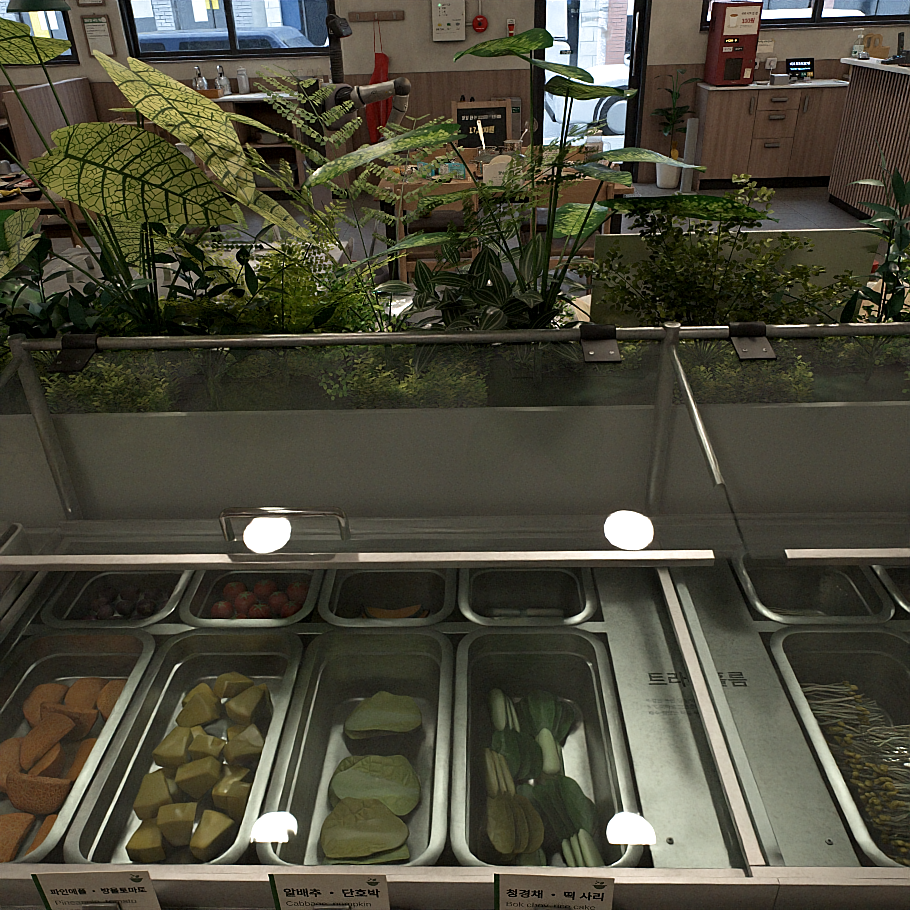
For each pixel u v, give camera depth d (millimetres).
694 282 1083
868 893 650
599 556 715
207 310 1084
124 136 944
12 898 687
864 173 6014
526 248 1131
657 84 7152
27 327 1138
